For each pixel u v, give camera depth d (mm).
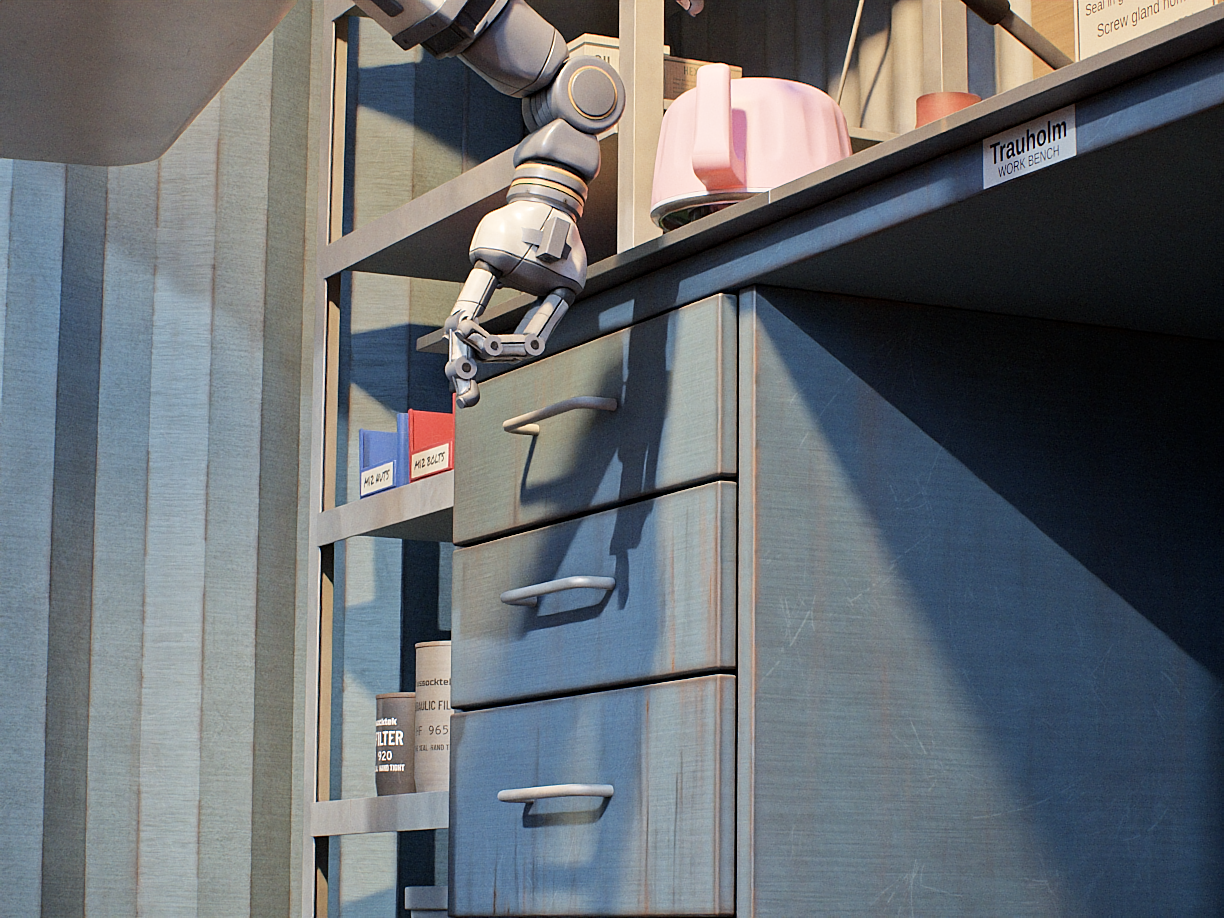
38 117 2553
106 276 3989
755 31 3971
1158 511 2563
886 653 2426
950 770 2438
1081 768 2495
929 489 2464
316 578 3875
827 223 2300
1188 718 2549
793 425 2415
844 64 3609
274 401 4045
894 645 2430
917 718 2431
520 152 2414
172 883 3899
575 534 2631
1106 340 2562
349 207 4156
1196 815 2541
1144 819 2516
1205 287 2406
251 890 3931
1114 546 2538
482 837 2754
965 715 2451
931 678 2441
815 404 2427
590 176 2405
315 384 3930
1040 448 2517
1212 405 2603
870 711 2412
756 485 2393
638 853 2482
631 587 2529
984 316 2510
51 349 3905
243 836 3935
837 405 2436
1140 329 2575
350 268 3963
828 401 2432
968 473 2482
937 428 2475
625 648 2531
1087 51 3126
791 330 2426
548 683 2656
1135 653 2533
